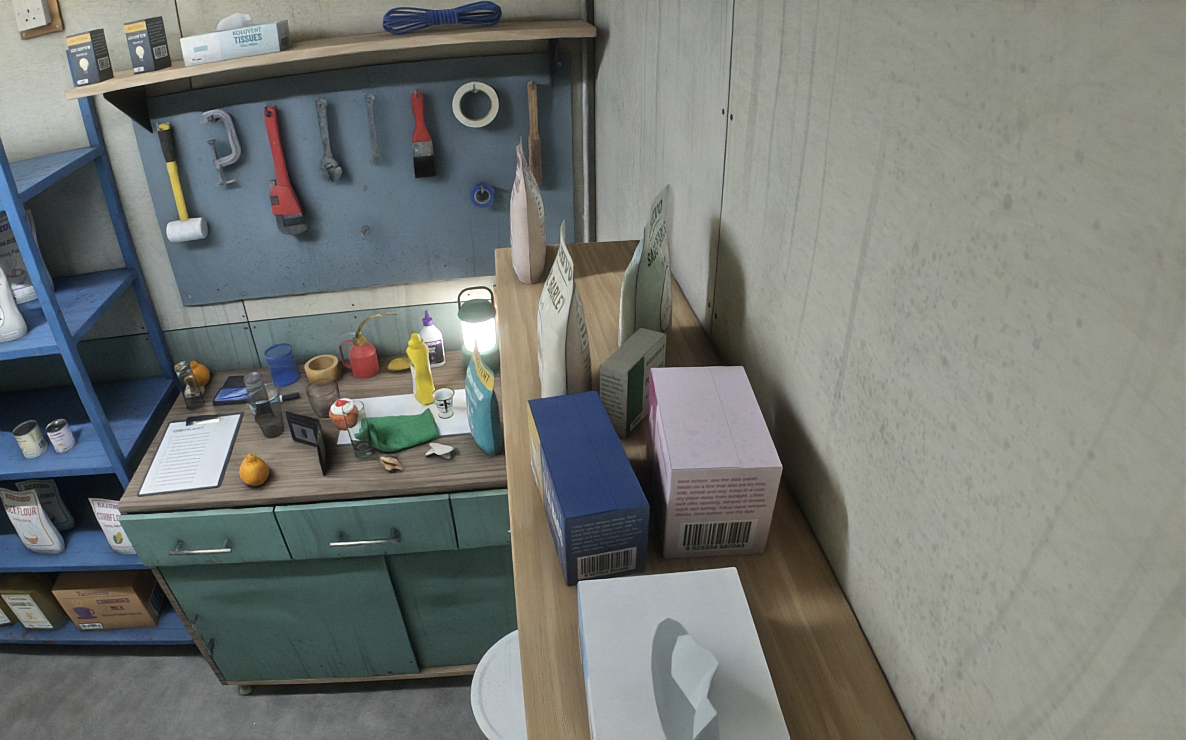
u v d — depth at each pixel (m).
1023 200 0.306
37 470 1.580
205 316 1.884
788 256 0.619
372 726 1.932
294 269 1.831
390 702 2.005
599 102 1.624
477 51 1.591
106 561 1.803
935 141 0.373
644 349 0.717
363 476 1.589
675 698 0.420
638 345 0.724
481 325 1.864
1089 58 0.245
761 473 0.536
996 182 0.325
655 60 1.029
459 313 1.863
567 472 0.566
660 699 0.420
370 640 1.860
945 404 0.396
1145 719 0.237
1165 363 0.230
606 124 1.554
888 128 0.422
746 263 0.735
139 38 1.271
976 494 0.369
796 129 0.566
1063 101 0.266
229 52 1.306
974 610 0.372
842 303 0.523
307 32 1.503
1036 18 0.271
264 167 1.660
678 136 0.951
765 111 0.628
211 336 1.923
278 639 1.822
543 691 0.483
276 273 1.829
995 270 0.336
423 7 1.512
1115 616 0.260
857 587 0.528
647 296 0.762
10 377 1.887
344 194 1.734
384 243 1.827
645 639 0.460
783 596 0.550
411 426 1.726
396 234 1.818
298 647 1.850
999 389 0.343
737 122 0.708
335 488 1.554
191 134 1.578
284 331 1.949
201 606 1.715
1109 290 0.257
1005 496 0.342
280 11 1.463
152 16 1.409
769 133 0.626
